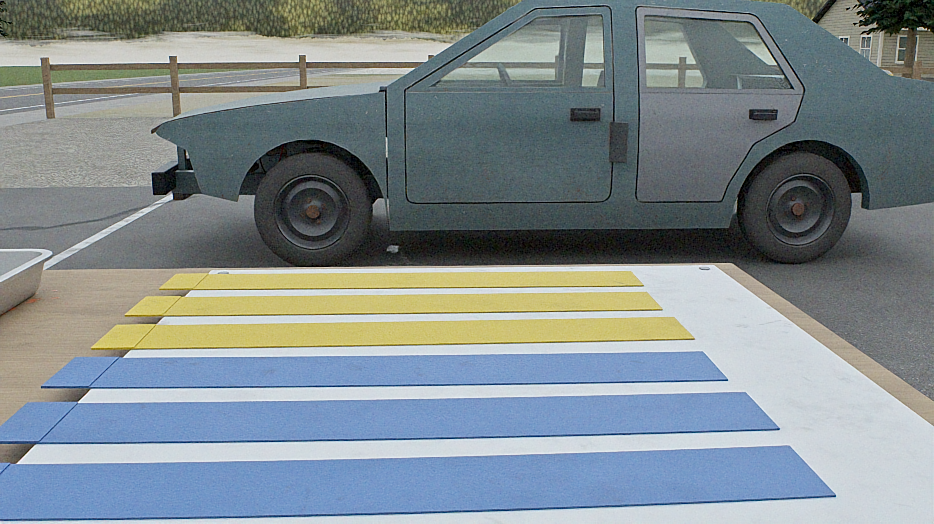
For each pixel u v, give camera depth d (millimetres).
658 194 4178
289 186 4104
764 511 339
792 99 4123
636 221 4245
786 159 4206
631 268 738
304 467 373
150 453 387
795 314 648
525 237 4996
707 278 705
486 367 497
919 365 2899
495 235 5049
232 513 334
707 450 391
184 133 4021
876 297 3749
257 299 635
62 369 486
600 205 4185
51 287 716
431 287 672
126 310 652
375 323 579
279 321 585
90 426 412
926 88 4201
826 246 4317
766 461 379
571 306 620
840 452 390
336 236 4179
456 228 4215
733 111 4107
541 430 412
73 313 643
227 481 360
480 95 4036
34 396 483
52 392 489
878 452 389
